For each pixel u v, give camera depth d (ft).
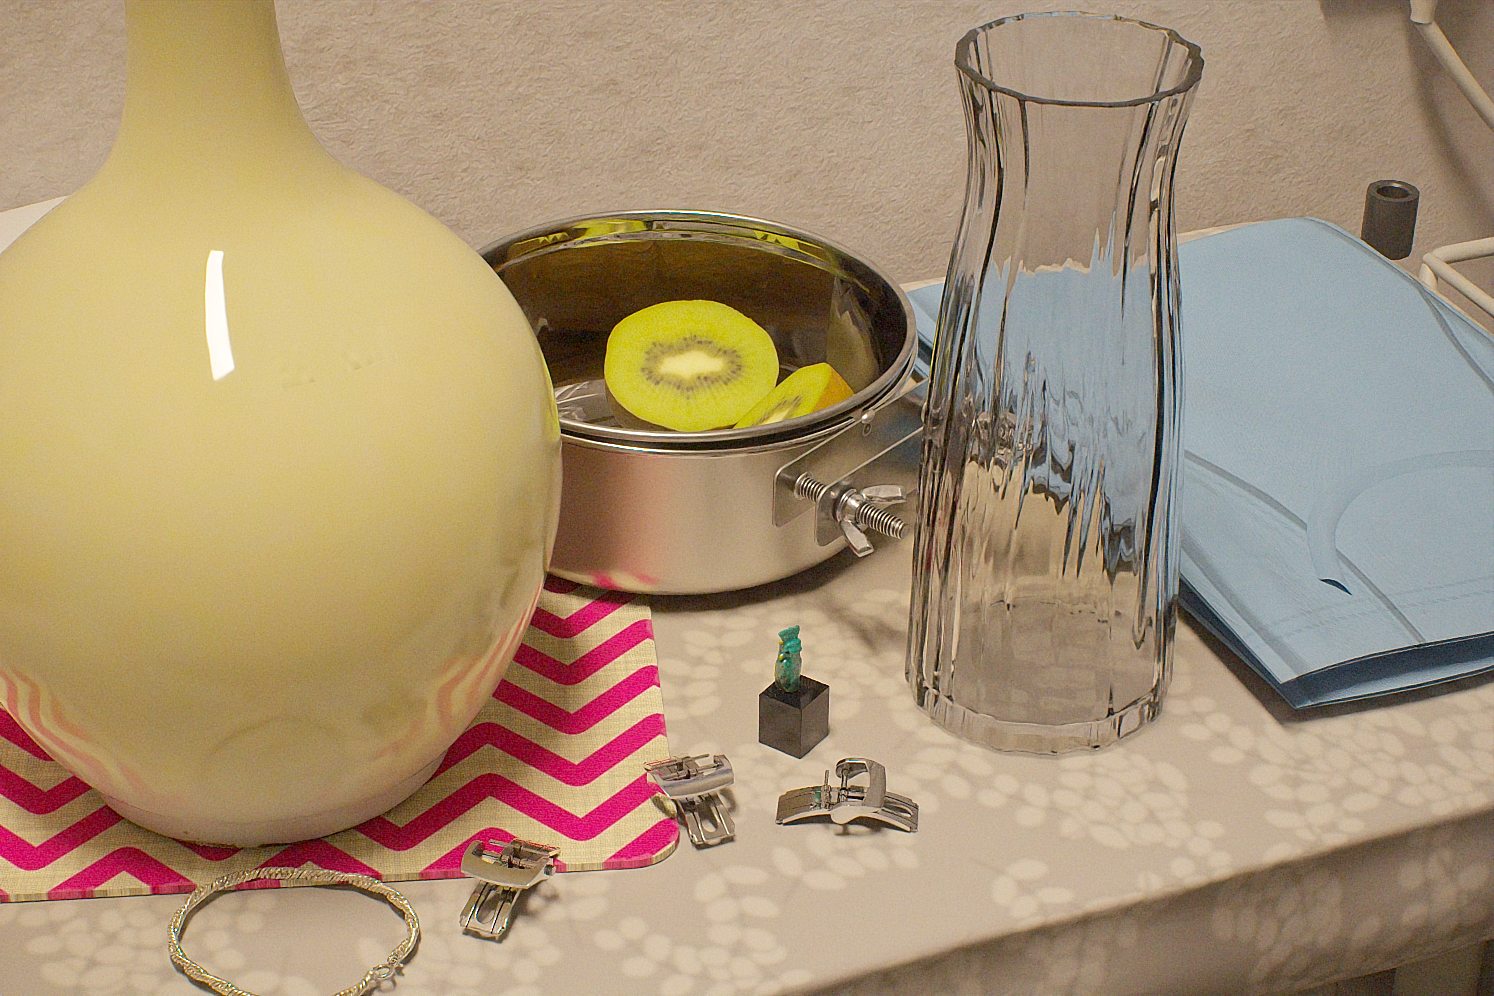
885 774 2.660
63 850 2.589
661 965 2.478
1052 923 2.551
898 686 2.844
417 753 2.538
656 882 2.576
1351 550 2.907
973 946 2.530
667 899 2.556
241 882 2.554
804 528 2.927
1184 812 2.671
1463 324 3.318
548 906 2.546
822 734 2.761
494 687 2.594
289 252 2.362
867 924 2.529
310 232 2.379
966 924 2.532
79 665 2.367
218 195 2.349
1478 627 2.817
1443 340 3.275
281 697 2.379
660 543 2.882
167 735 2.402
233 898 2.550
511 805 2.655
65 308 2.353
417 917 2.503
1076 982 2.597
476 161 3.407
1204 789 2.702
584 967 2.474
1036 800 2.685
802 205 3.612
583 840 2.612
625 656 2.865
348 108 3.310
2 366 2.362
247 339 2.324
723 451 2.818
